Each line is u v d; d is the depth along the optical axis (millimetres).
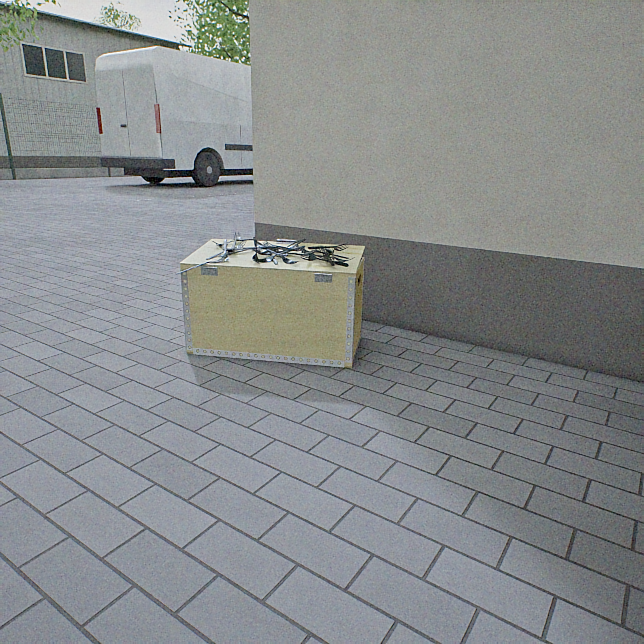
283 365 1762
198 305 1778
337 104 2062
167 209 6348
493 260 1862
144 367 1724
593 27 1516
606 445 1308
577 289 1725
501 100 1710
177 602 830
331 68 2037
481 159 1796
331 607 826
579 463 1229
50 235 4295
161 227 4858
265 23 2158
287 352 1774
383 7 1856
